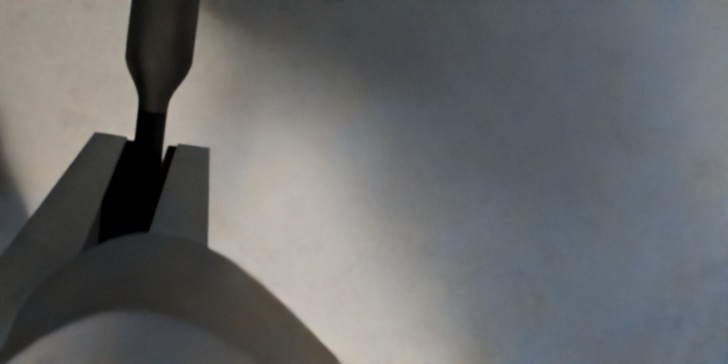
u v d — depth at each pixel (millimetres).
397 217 445
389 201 445
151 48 320
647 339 452
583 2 443
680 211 449
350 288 446
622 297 450
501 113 444
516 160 446
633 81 445
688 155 448
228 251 444
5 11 435
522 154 446
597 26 443
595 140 446
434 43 442
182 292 136
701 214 449
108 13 437
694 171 448
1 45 436
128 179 329
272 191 443
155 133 325
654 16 444
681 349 453
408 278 447
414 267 447
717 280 451
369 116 443
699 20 445
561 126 445
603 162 447
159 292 134
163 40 320
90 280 138
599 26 443
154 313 131
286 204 444
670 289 451
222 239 443
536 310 450
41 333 133
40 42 436
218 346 132
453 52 442
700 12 445
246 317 139
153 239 143
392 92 442
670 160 448
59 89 438
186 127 440
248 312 140
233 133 441
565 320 450
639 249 449
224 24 438
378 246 446
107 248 143
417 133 444
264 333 139
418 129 444
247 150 442
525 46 443
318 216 444
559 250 448
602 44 444
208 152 334
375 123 443
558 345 451
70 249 285
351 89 442
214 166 442
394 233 446
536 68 444
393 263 446
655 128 447
